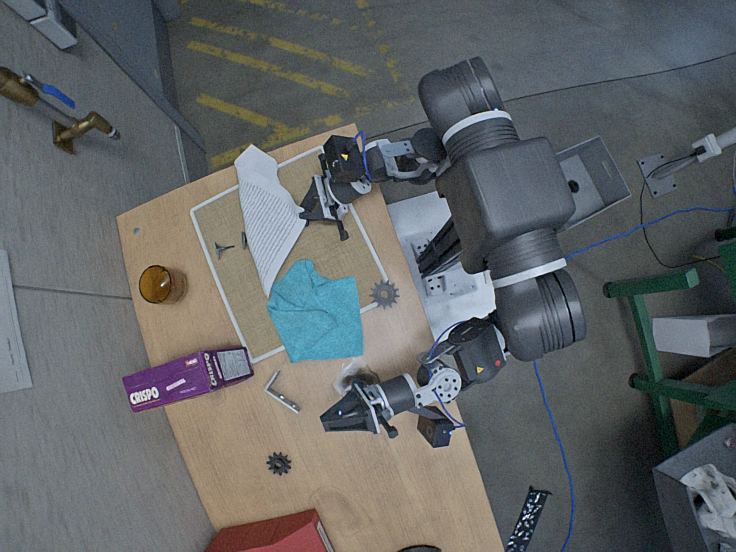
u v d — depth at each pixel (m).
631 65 1.786
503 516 1.532
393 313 0.776
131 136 0.975
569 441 1.570
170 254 0.788
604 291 1.634
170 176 1.217
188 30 1.794
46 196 0.560
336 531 0.726
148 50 1.446
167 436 0.726
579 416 1.582
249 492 0.734
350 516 0.730
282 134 1.717
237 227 0.790
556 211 0.408
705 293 1.644
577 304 0.411
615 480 1.544
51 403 0.448
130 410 0.638
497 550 0.719
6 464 0.355
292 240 0.752
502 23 1.799
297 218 0.758
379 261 0.783
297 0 1.810
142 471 0.593
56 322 0.515
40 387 0.437
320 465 0.742
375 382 0.761
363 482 0.739
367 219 0.796
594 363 1.609
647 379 1.469
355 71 1.755
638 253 1.665
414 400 0.578
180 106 1.738
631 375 1.592
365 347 0.769
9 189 0.474
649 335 1.414
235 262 0.782
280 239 0.750
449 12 1.803
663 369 1.603
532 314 0.423
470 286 1.161
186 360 0.554
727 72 1.795
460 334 0.625
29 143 0.537
